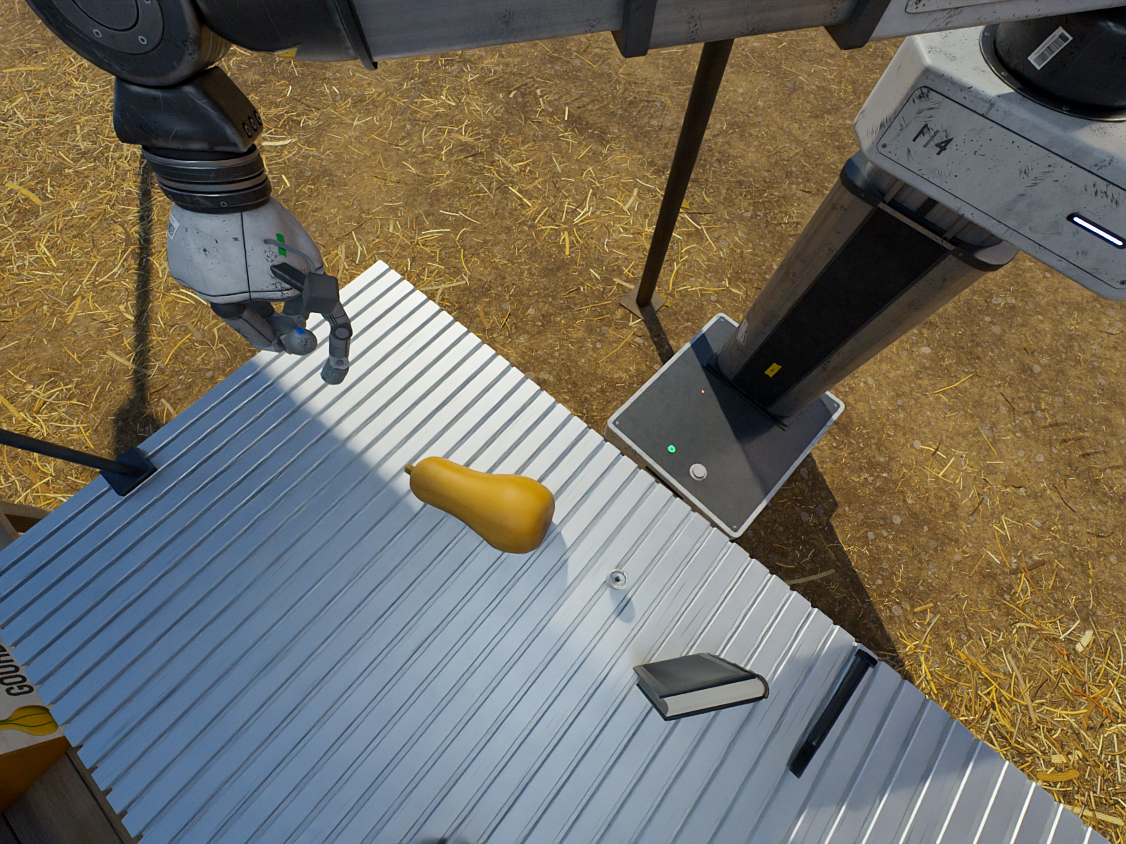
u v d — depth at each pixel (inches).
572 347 63.49
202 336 62.99
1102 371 63.71
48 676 23.48
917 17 10.72
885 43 90.97
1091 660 50.01
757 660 24.10
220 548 25.68
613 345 63.74
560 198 73.82
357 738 22.47
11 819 36.33
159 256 67.93
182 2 7.77
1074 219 14.93
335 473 27.43
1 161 74.45
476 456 28.48
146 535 26.15
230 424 28.45
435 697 23.19
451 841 21.06
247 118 10.12
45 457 56.20
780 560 53.33
